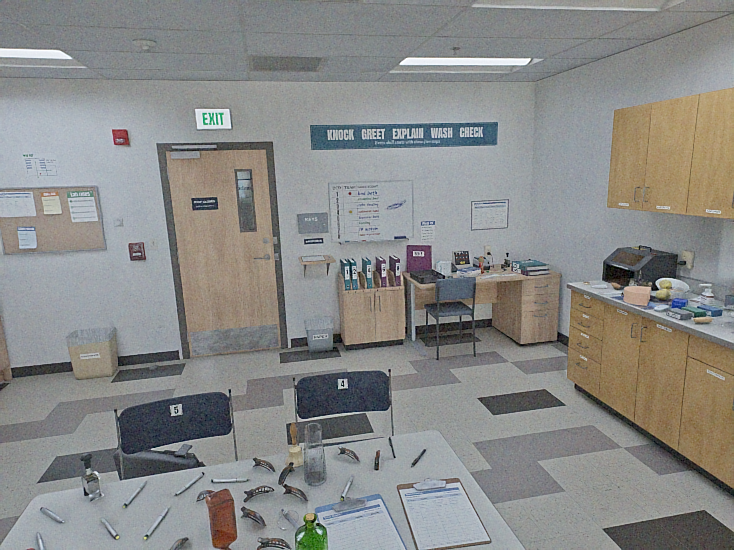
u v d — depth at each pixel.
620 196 3.701
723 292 3.290
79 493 1.777
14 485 3.098
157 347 5.009
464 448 3.300
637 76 3.901
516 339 5.172
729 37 3.150
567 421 3.606
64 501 1.738
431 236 5.391
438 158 5.236
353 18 2.879
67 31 3.000
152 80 4.525
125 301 4.856
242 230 4.943
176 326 5.007
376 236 5.248
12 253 4.552
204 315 5.034
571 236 4.875
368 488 1.738
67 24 2.866
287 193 4.976
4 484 3.113
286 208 5.004
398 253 5.353
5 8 2.590
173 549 1.446
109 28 2.953
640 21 3.194
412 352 5.043
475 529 1.522
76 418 3.916
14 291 4.634
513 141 5.376
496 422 3.620
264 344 5.227
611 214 4.295
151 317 4.938
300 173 4.964
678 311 2.972
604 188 4.358
